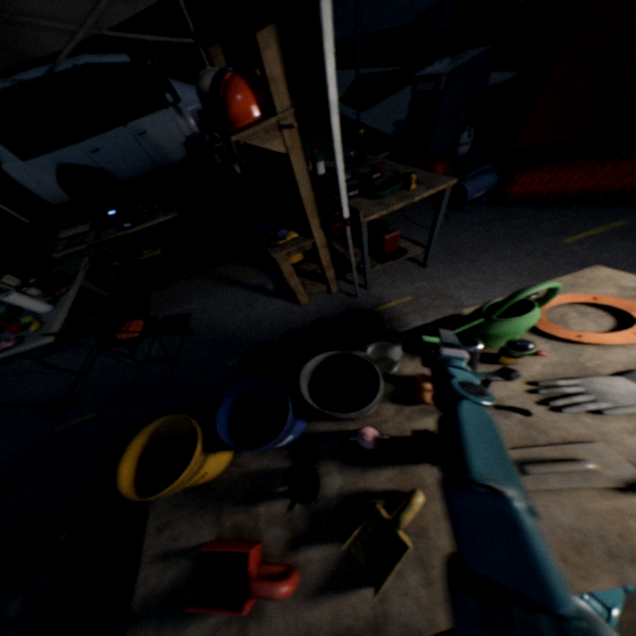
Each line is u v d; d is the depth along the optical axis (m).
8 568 1.206
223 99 1.196
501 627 0.216
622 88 2.364
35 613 1.086
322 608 0.639
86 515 1.091
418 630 0.594
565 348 0.840
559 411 0.741
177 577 0.745
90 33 2.577
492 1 2.736
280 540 0.719
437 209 1.761
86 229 3.362
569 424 0.720
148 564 0.781
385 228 2.054
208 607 0.651
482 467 0.292
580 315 0.898
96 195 5.129
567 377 0.788
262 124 1.168
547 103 2.580
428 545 0.645
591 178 2.115
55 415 2.255
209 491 0.842
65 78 4.220
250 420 0.921
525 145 2.807
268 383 0.812
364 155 2.063
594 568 0.591
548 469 0.626
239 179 3.325
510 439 0.724
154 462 0.845
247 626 0.660
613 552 0.597
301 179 1.402
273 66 1.069
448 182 1.576
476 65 2.899
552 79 2.485
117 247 2.844
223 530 0.770
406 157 3.730
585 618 0.219
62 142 4.554
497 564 0.238
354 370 0.933
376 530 0.676
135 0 2.538
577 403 0.745
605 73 2.361
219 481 0.851
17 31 2.525
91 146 4.635
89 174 4.878
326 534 0.700
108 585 1.061
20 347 1.875
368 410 0.696
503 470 0.296
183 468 0.879
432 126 3.191
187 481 0.712
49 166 4.700
